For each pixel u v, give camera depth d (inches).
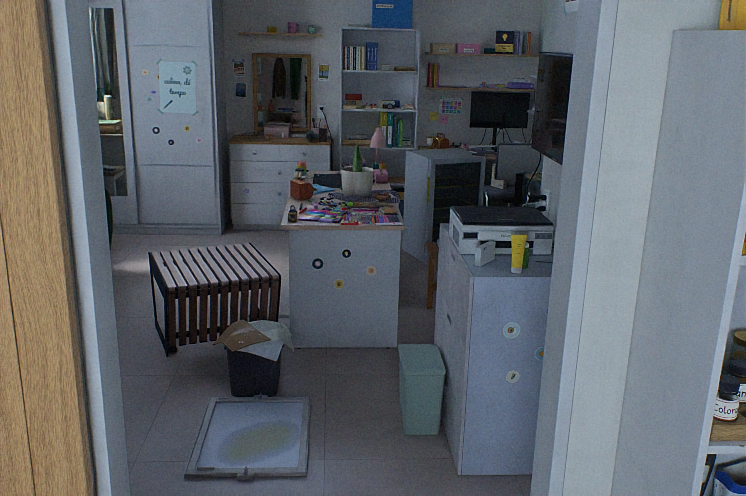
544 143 124.23
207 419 131.91
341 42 246.98
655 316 51.59
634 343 55.10
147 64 235.80
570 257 54.46
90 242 51.99
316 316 161.67
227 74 258.61
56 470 53.48
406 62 259.96
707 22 49.42
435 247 181.82
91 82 52.05
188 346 163.80
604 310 55.15
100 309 54.34
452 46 253.12
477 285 108.46
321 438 128.06
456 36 259.09
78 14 49.36
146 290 197.99
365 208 169.04
